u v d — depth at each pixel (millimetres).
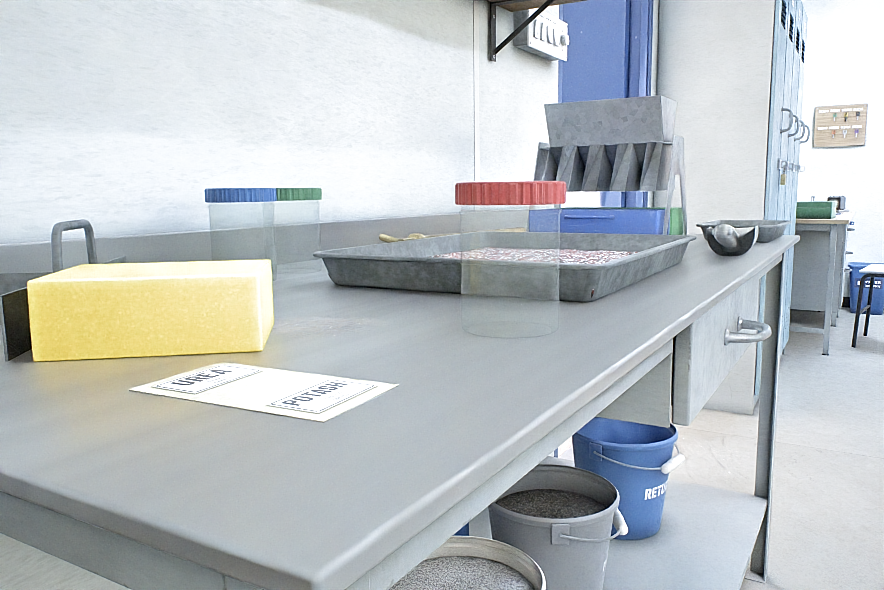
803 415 2907
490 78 1688
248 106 1045
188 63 949
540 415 353
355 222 1254
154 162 914
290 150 1126
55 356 478
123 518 253
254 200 849
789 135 3213
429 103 1465
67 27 805
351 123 1252
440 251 1081
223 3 993
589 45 2926
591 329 565
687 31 2848
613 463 1450
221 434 330
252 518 245
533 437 341
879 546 1846
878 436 2653
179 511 251
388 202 1364
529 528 1129
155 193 918
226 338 495
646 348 510
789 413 2935
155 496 263
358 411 362
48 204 800
